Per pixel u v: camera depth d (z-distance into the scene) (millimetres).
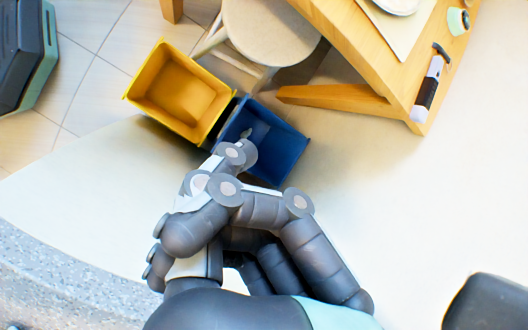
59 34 658
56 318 115
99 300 131
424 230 384
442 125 445
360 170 590
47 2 521
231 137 1049
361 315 71
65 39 675
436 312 293
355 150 639
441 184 395
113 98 822
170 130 930
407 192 451
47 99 710
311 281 87
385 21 318
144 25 785
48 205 169
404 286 361
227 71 962
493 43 387
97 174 280
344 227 544
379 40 331
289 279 100
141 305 153
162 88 883
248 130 1024
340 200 597
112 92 814
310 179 743
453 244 327
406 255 389
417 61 373
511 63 337
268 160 952
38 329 110
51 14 563
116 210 243
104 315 129
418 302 326
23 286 101
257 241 107
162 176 431
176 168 531
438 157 424
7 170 692
